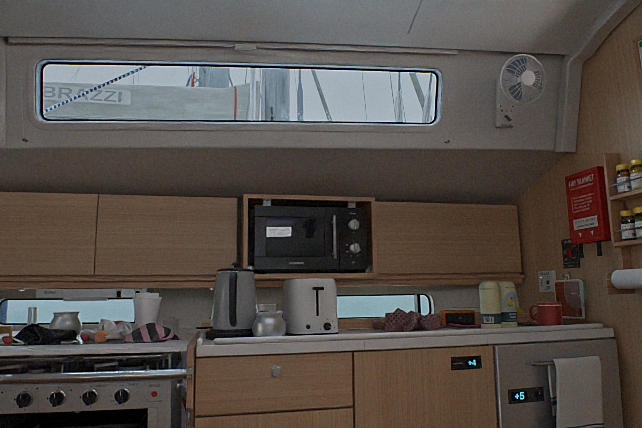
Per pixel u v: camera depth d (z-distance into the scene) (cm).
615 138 166.0
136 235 181.4
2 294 188.4
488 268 210.7
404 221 205.7
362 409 140.0
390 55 174.1
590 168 171.4
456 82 178.8
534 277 208.7
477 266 209.7
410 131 177.5
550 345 154.8
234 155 173.9
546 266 201.1
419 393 144.4
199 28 156.1
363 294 212.9
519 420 148.4
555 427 150.7
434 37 167.8
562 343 155.8
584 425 147.4
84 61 160.1
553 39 173.0
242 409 133.0
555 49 176.7
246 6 151.0
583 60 179.0
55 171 173.3
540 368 152.7
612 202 160.1
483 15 161.6
